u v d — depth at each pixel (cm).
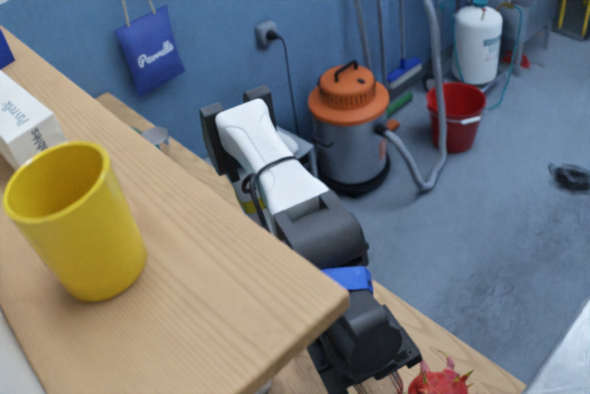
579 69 290.5
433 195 231.2
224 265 37.3
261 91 63.6
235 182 70.6
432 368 82.4
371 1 236.2
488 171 237.5
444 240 211.9
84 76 154.9
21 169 33.7
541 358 167.3
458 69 257.1
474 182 233.6
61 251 31.7
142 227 41.2
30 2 131.5
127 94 169.5
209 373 31.1
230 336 32.9
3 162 51.0
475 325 181.3
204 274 36.9
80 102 57.4
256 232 39.2
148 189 44.5
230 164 68.4
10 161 48.0
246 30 193.0
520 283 191.0
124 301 36.0
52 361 32.8
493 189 228.8
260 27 194.3
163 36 160.7
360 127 207.5
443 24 290.9
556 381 36.9
